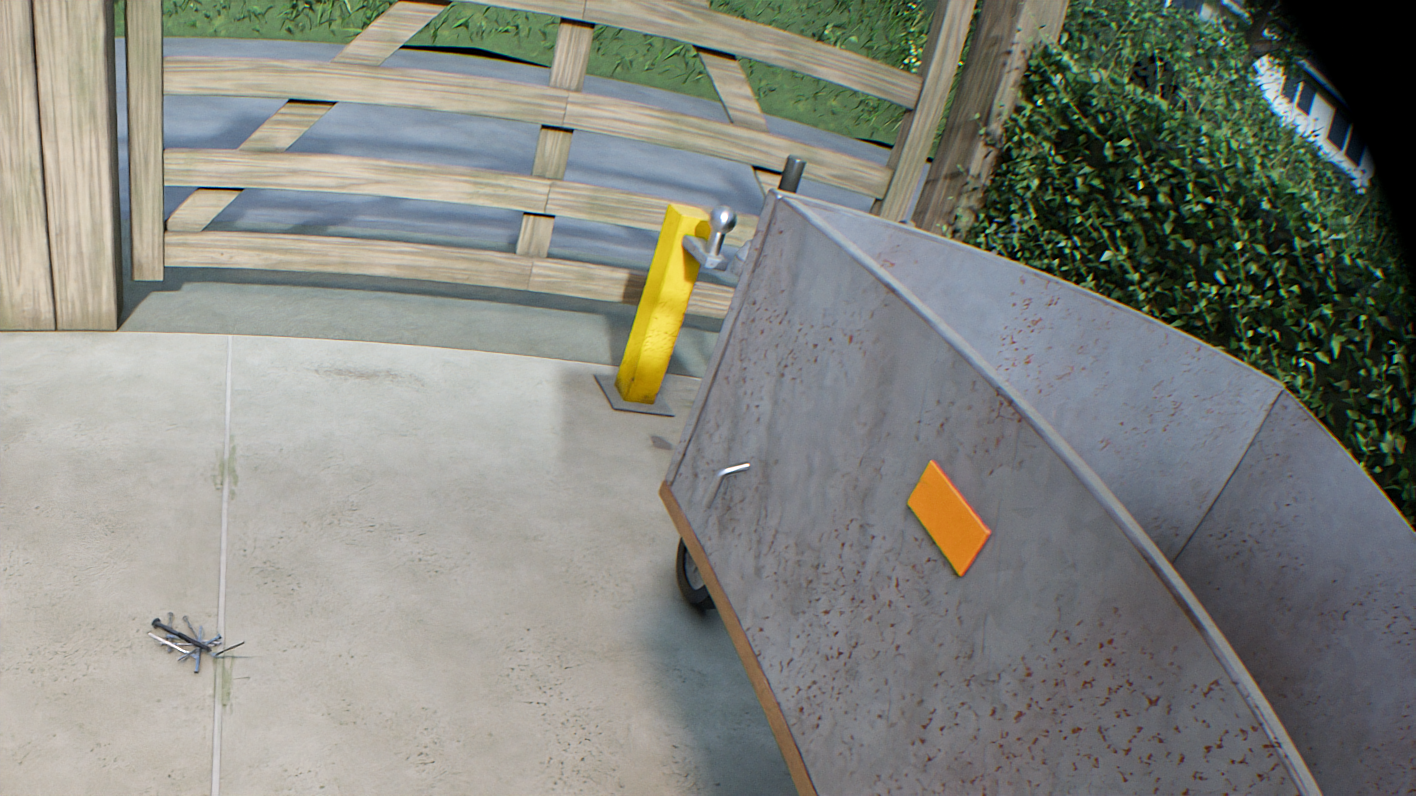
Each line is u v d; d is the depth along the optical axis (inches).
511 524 54.94
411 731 43.80
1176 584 10.51
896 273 23.49
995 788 15.15
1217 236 31.37
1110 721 12.00
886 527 19.09
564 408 65.01
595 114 58.63
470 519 55.16
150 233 69.06
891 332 18.23
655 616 49.59
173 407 63.45
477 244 87.96
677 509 30.74
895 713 18.76
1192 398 23.59
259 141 63.95
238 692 45.41
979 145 49.41
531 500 56.74
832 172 58.25
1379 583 17.09
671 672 46.61
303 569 51.68
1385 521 16.45
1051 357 24.26
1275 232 25.87
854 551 20.47
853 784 20.33
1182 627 10.25
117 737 43.47
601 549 53.56
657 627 48.97
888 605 19.09
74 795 41.21
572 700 45.20
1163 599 10.68
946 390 16.45
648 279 60.30
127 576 51.17
